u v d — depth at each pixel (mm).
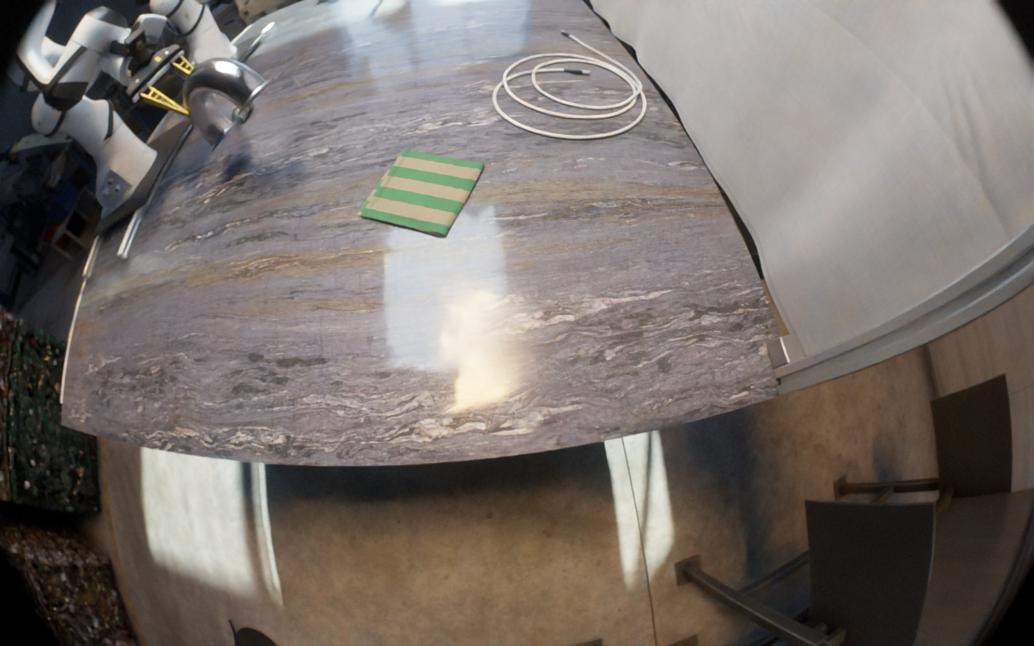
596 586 920
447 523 1006
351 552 941
